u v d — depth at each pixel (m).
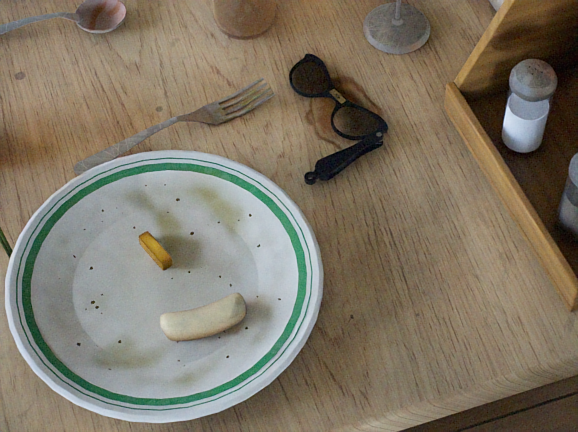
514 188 1.135
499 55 1.187
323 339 1.092
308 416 1.052
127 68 1.260
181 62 1.264
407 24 1.276
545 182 1.171
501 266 1.131
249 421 1.050
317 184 1.181
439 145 1.206
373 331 1.096
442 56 1.266
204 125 1.220
